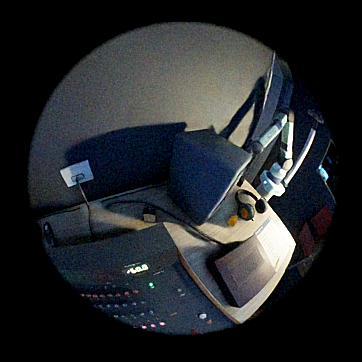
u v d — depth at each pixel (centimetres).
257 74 35.4
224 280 23.1
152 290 19.0
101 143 30.6
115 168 40.3
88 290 10.3
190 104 38.1
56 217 25.8
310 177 85.8
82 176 31.5
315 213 74.4
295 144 101.2
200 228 43.6
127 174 45.6
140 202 45.8
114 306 9.9
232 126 59.0
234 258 28.9
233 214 51.0
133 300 14.7
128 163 42.4
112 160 37.3
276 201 150.2
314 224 67.1
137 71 20.5
